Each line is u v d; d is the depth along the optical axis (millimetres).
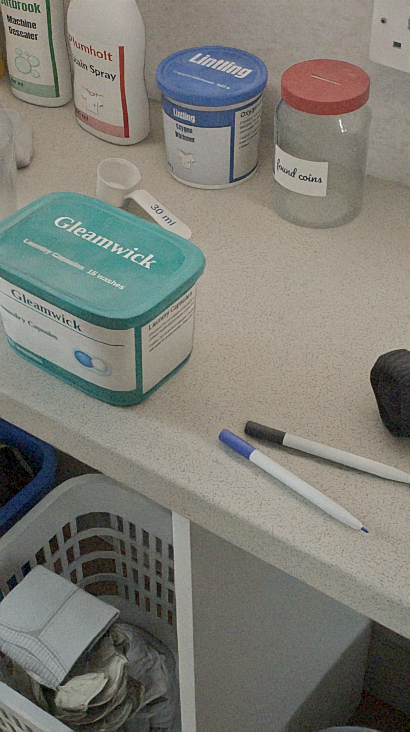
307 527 792
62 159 1159
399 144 1095
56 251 872
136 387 872
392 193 1107
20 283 850
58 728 1349
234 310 973
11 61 1222
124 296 830
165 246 876
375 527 792
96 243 880
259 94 1072
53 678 1428
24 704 1373
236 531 814
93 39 1108
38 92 1227
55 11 1167
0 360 927
